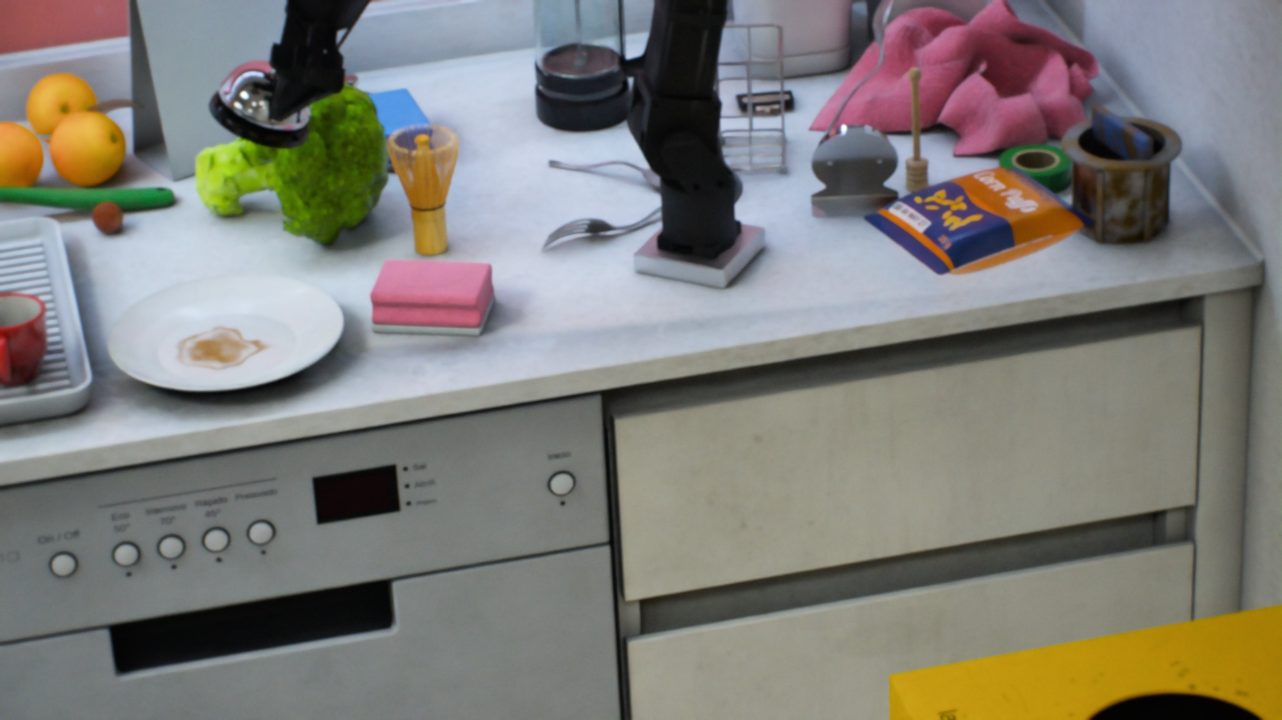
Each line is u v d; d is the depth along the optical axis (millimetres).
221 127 3175
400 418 2819
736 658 3028
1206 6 2981
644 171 3112
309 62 2776
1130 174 2942
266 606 2940
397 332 2900
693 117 2888
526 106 3263
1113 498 3041
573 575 2948
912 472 2981
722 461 2932
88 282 3004
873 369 2984
